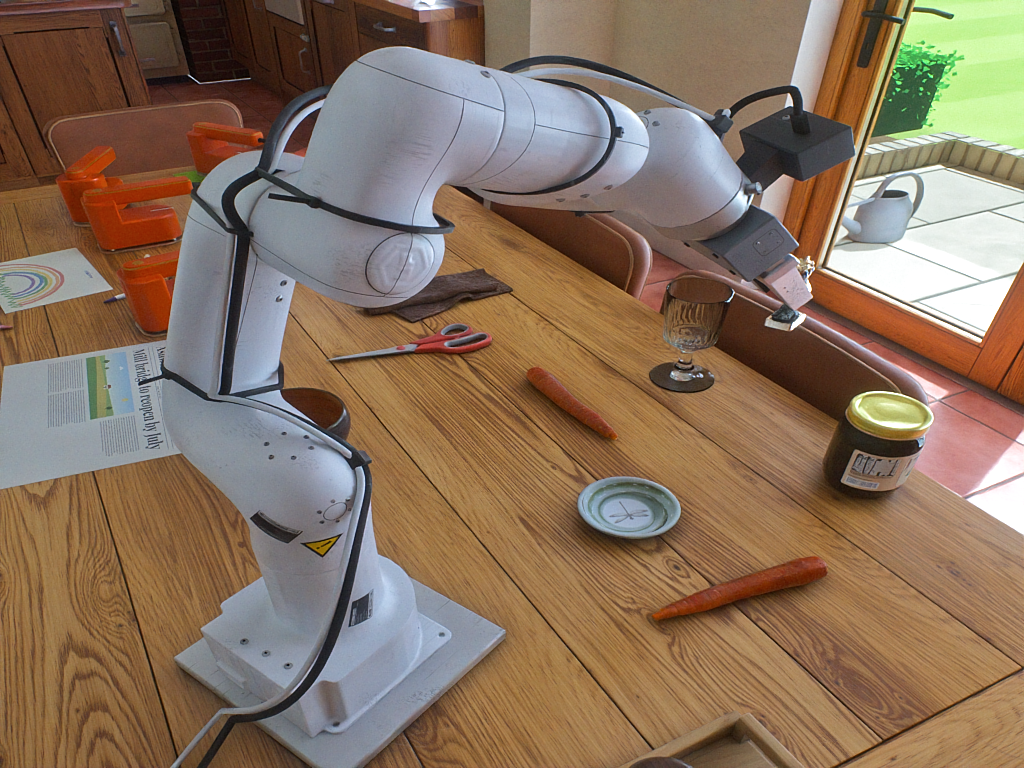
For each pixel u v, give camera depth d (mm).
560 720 641
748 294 1124
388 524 830
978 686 664
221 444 532
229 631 619
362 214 414
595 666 683
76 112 3289
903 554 789
